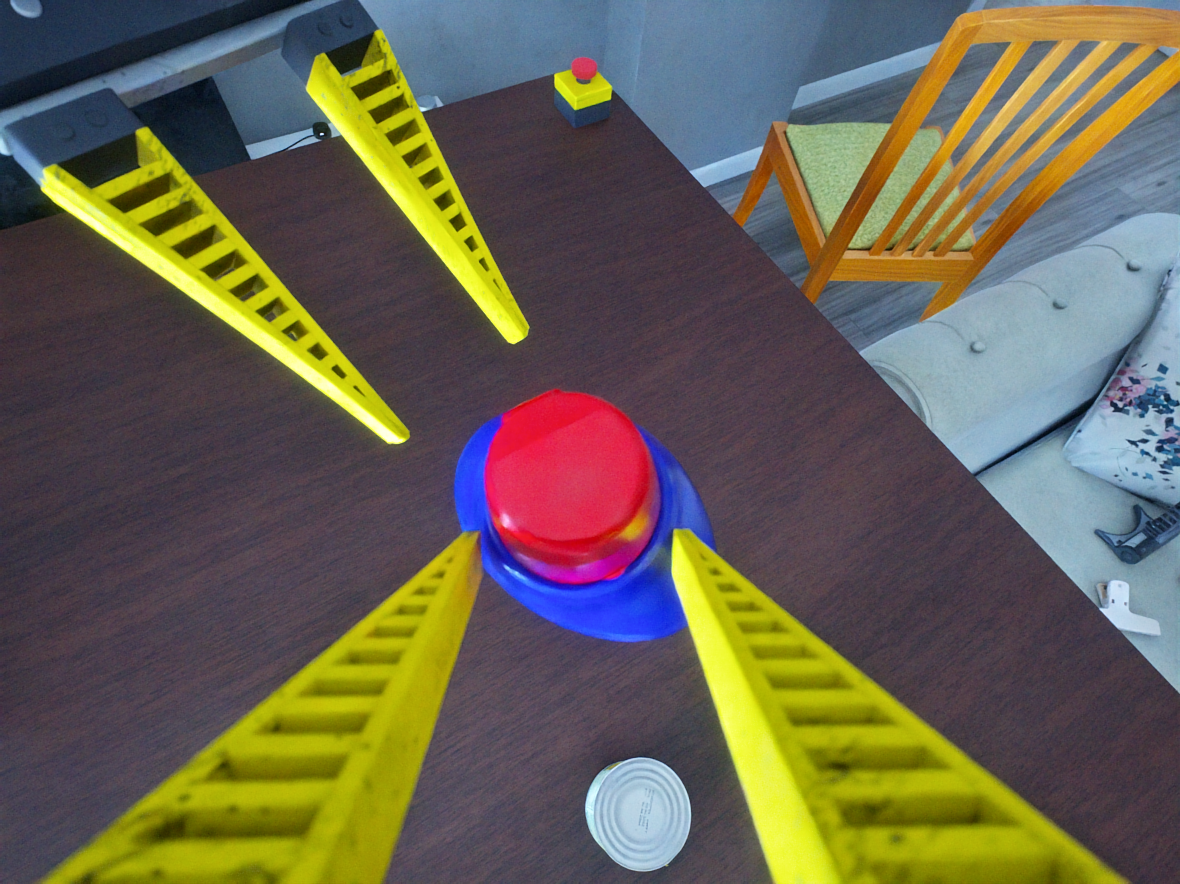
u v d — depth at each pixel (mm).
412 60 1498
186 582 648
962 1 2413
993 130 1113
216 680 607
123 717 587
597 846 563
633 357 823
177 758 574
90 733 579
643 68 1649
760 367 829
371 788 74
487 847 557
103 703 591
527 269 883
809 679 94
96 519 674
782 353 842
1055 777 615
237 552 667
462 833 561
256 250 867
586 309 856
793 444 776
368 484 713
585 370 808
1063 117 1101
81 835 543
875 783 71
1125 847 591
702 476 746
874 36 2320
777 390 813
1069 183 2285
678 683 633
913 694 643
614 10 1627
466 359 804
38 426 720
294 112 1459
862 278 1475
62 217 871
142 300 814
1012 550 727
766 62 1854
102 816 550
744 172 2198
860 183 1249
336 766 77
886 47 2403
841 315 1913
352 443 736
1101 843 591
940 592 697
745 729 91
